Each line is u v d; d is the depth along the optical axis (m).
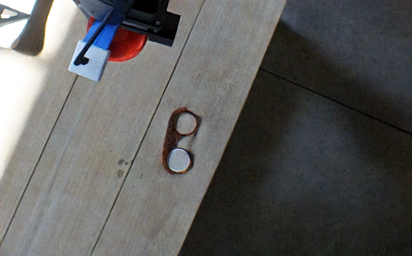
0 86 1.210
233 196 1.943
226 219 1.928
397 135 1.984
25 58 1.221
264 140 1.979
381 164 1.965
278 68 2.025
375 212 1.934
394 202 1.940
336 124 1.990
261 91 2.010
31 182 1.174
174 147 1.191
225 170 1.959
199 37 1.233
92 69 0.745
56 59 1.222
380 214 1.932
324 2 2.069
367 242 1.914
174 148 1.187
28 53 1.223
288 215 1.932
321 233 1.920
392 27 2.055
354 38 2.046
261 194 1.945
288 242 1.915
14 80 1.213
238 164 1.963
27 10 1.217
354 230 1.922
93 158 1.185
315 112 1.997
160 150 1.189
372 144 1.978
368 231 1.921
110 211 1.166
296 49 2.037
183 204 1.169
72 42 1.229
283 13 2.061
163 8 0.851
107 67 1.219
